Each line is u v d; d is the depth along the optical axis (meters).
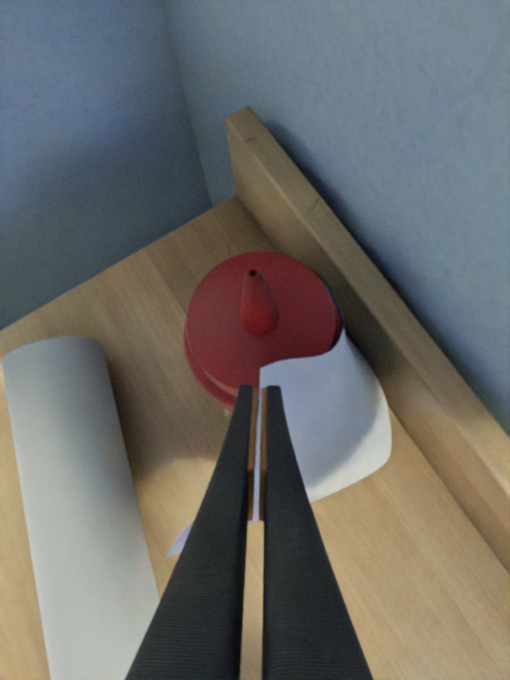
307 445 0.160
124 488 0.250
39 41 0.320
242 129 0.263
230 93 0.321
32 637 0.268
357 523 0.275
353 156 0.219
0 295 0.535
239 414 0.092
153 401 0.303
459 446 0.221
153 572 0.274
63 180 0.440
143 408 0.302
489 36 0.122
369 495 0.279
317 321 0.128
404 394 0.251
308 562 0.057
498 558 0.263
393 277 0.253
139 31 0.355
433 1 0.131
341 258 0.237
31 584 0.276
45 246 0.506
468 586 0.262
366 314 0.235
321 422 0.154
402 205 0.205
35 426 0.240
